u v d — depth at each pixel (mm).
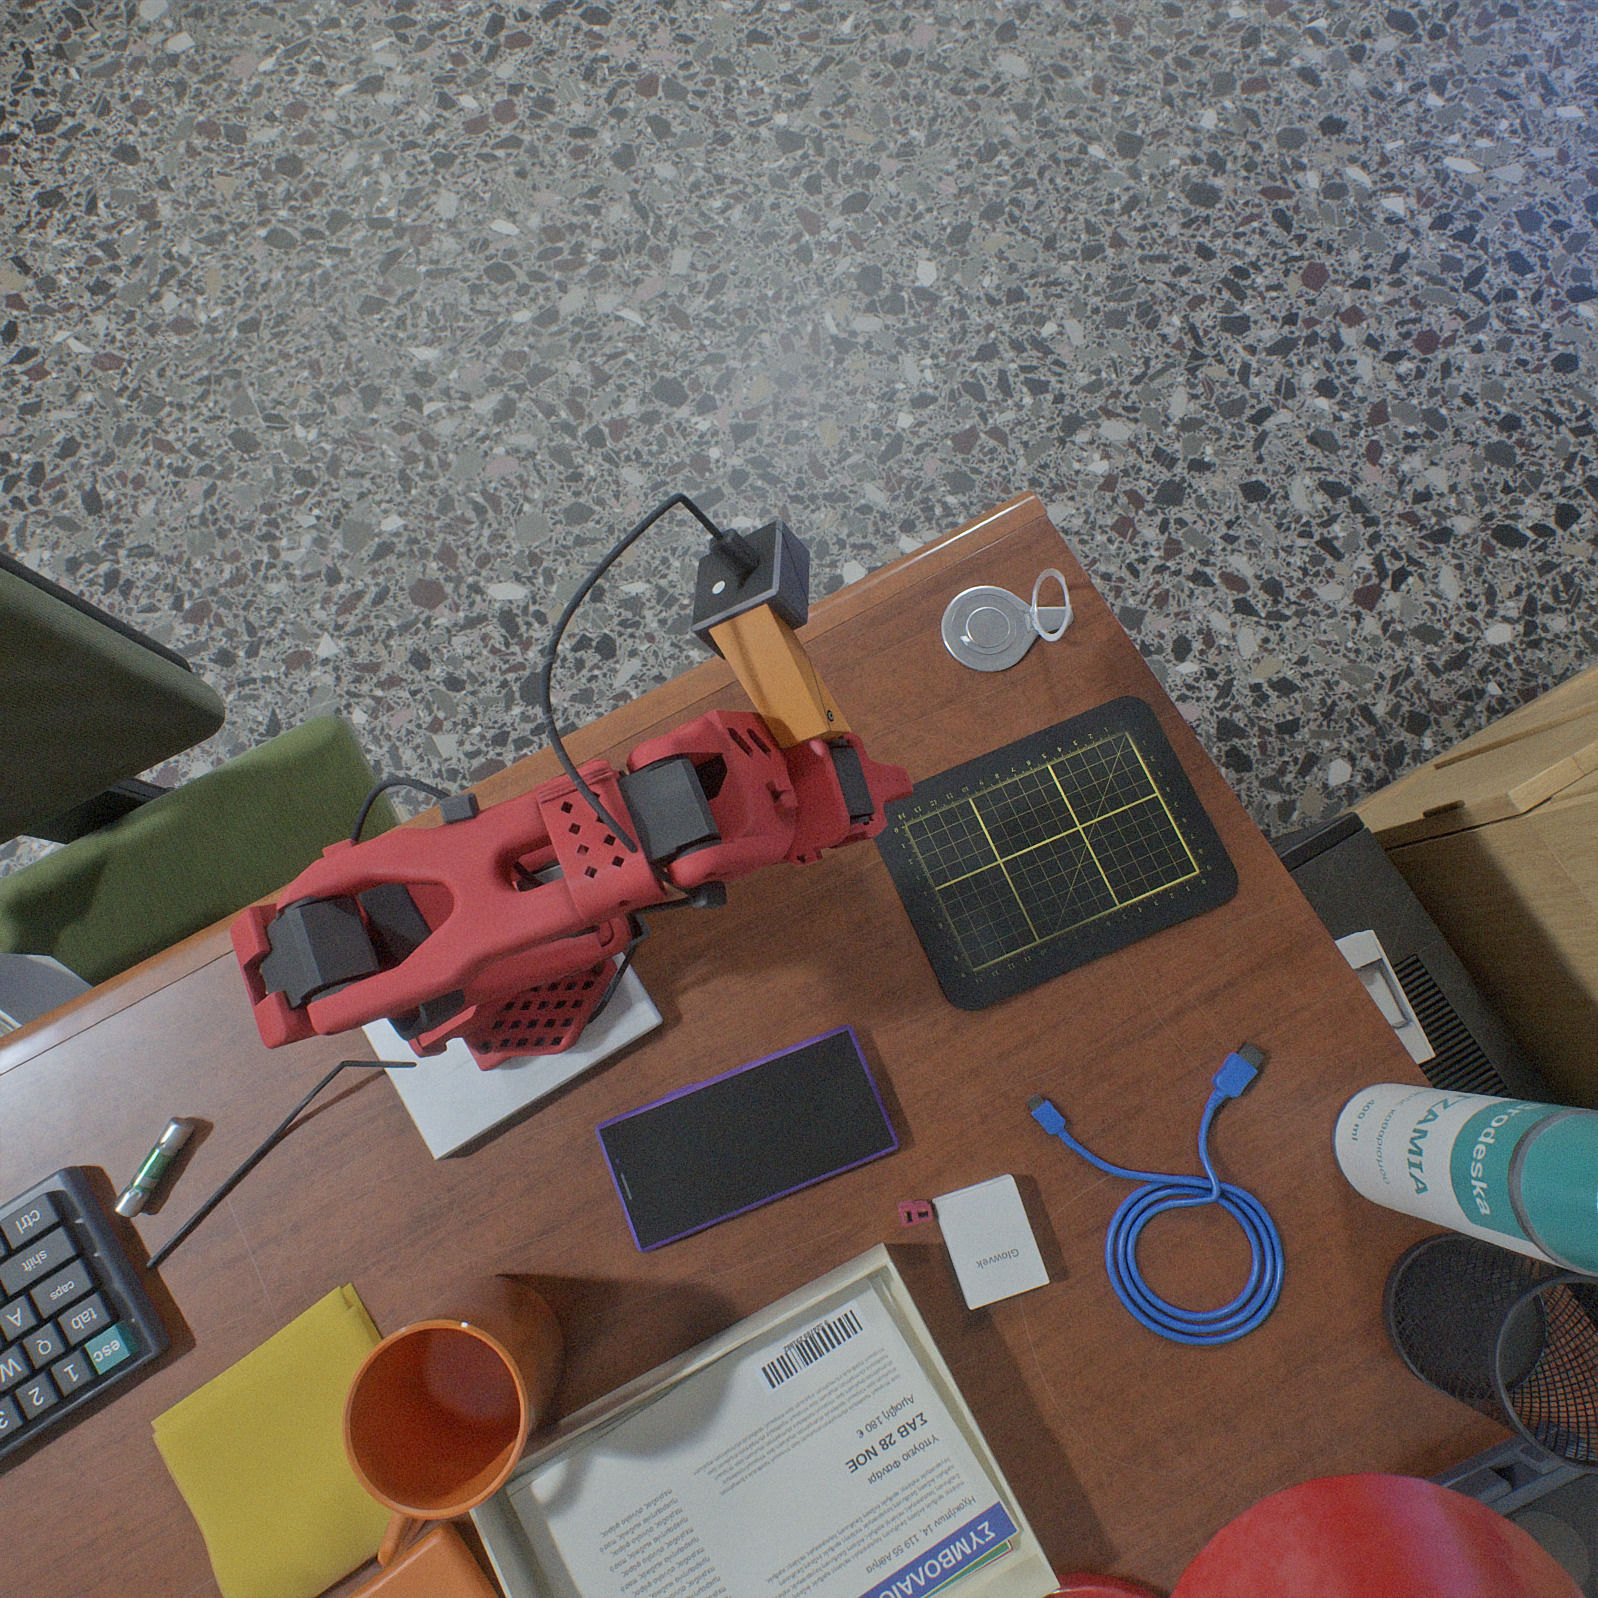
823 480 1487
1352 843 955
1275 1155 599
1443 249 1553
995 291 1542
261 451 1498
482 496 1484
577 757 644
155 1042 613
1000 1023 614
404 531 1474
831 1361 570
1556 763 835
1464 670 1433
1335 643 1440
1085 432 1500
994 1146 601
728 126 1596
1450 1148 495
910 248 1556
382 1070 610
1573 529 1470
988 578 665
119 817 999
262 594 1457
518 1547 558
